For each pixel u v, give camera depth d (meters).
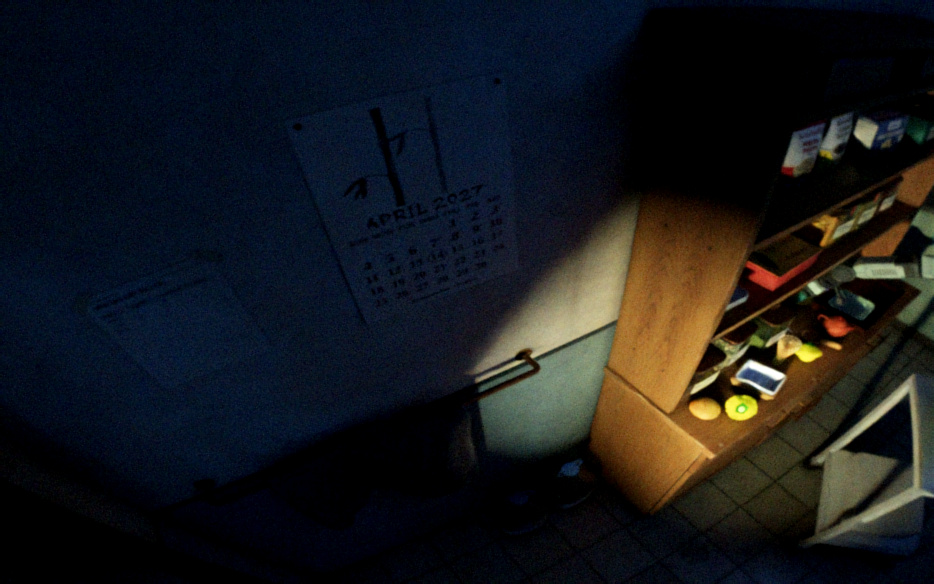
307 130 0.511
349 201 0.604
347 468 0.944
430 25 0.485
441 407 0.986
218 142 0.474
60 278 0.479
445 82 0.547
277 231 0.586
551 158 0.712
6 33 0.292
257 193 0.538
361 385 0.879
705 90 0.622
